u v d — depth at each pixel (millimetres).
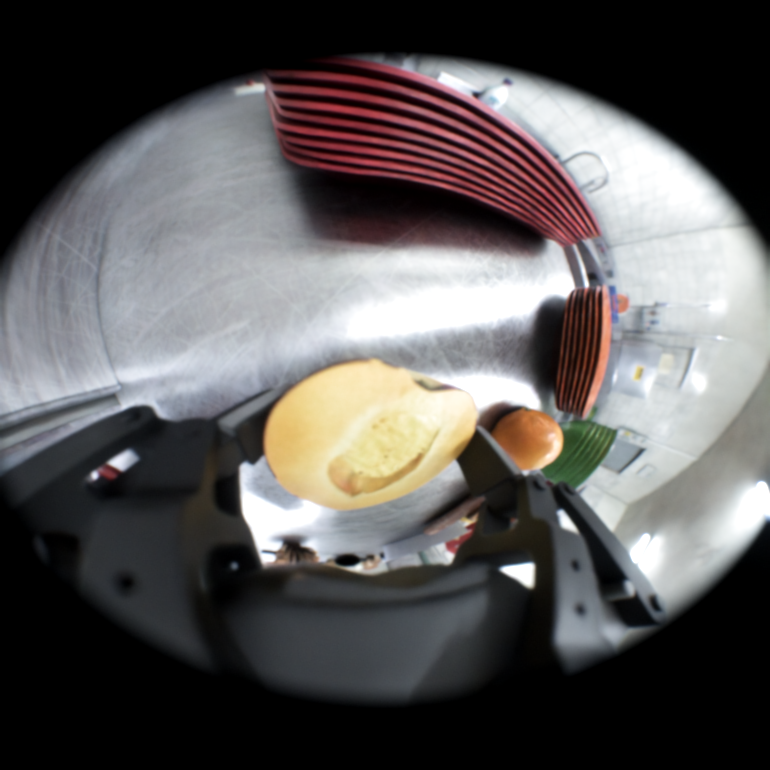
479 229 61
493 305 85
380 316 68
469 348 88
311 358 65
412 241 56
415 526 209
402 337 74
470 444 60
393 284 64
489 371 100
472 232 61
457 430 55
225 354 51
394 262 60
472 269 72
